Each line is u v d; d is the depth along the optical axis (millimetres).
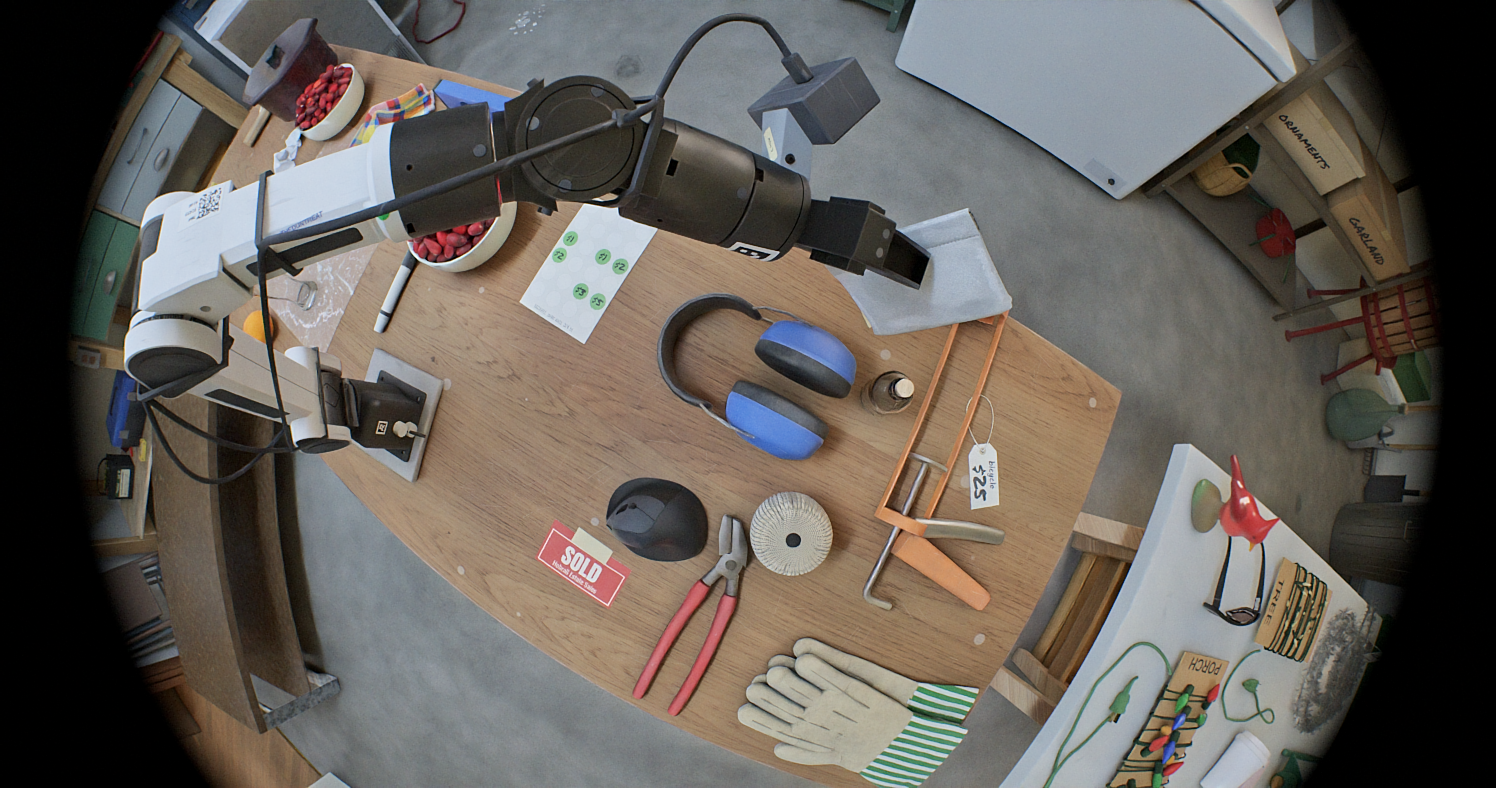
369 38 1094
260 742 995
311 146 571
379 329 502
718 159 223
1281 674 403
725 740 439
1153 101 866
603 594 467
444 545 474
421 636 1132
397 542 1178
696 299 475
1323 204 742
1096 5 741
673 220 232
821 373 418
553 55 1426
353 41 1042
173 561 721
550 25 1454
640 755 1083
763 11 1439
